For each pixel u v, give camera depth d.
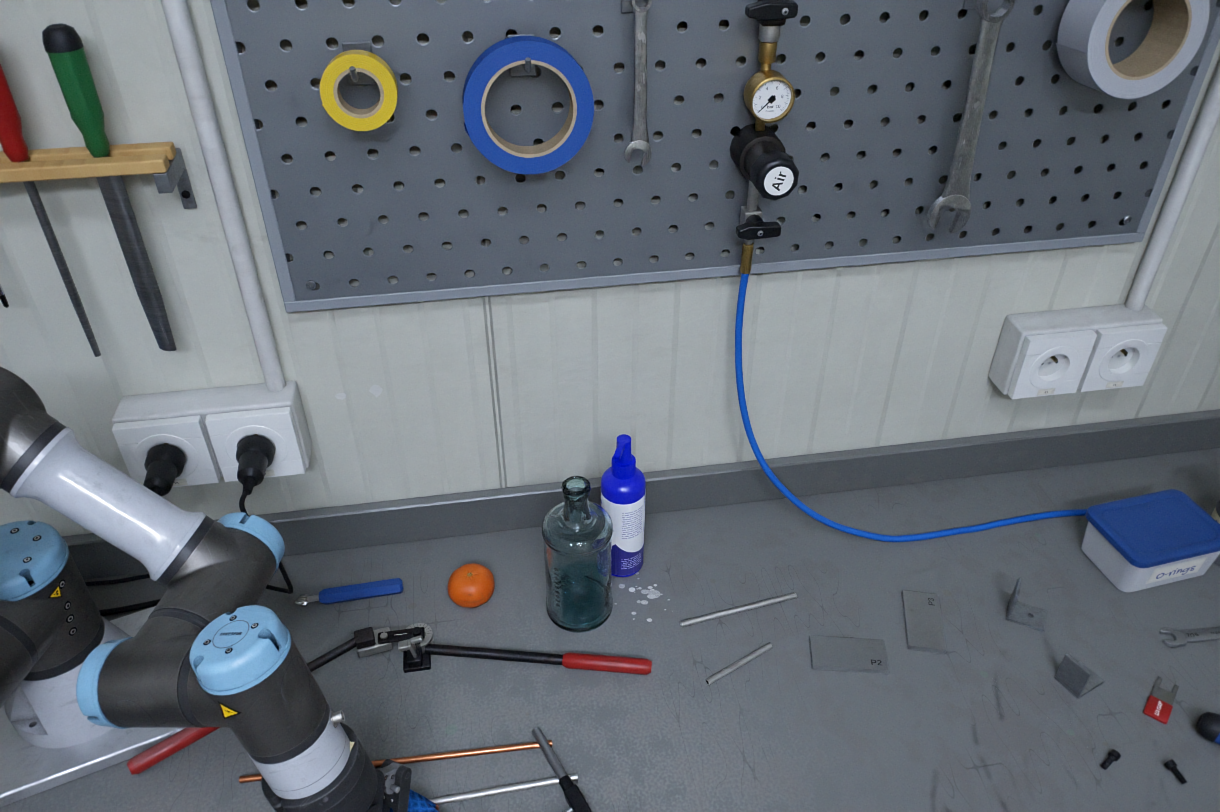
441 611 1.064
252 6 0.781
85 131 0.775
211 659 0.614
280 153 0.838
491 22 0.801
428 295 0.947
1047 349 1.084
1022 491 1.226
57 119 0.809
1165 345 1.187
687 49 0.842
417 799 0.846
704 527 1.172
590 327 1.028
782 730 0.942
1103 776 0.902
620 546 1.069
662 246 0.959
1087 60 0.844
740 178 0.928
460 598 1.050
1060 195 1.002
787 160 0.837
